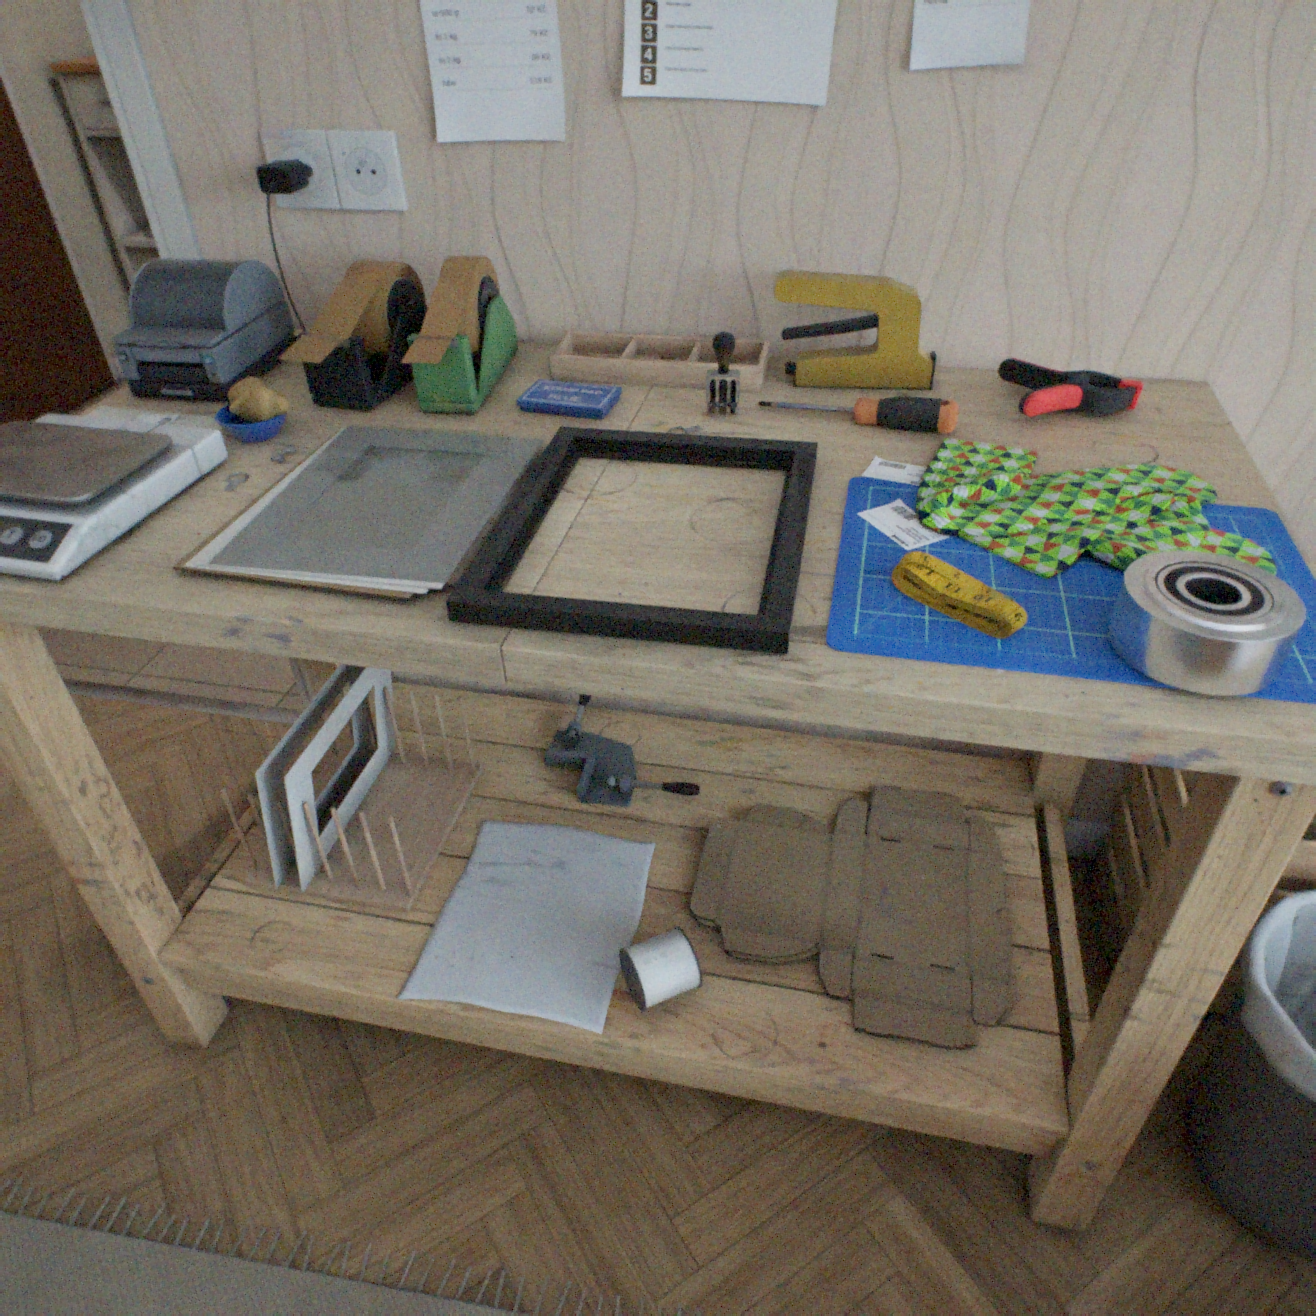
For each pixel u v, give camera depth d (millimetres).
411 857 1265
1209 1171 1110
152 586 778
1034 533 801
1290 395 1063
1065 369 1097
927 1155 1158
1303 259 984
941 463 912
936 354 1117
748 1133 1183
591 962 1144
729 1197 1125
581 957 1150
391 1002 1114
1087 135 960
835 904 1192
